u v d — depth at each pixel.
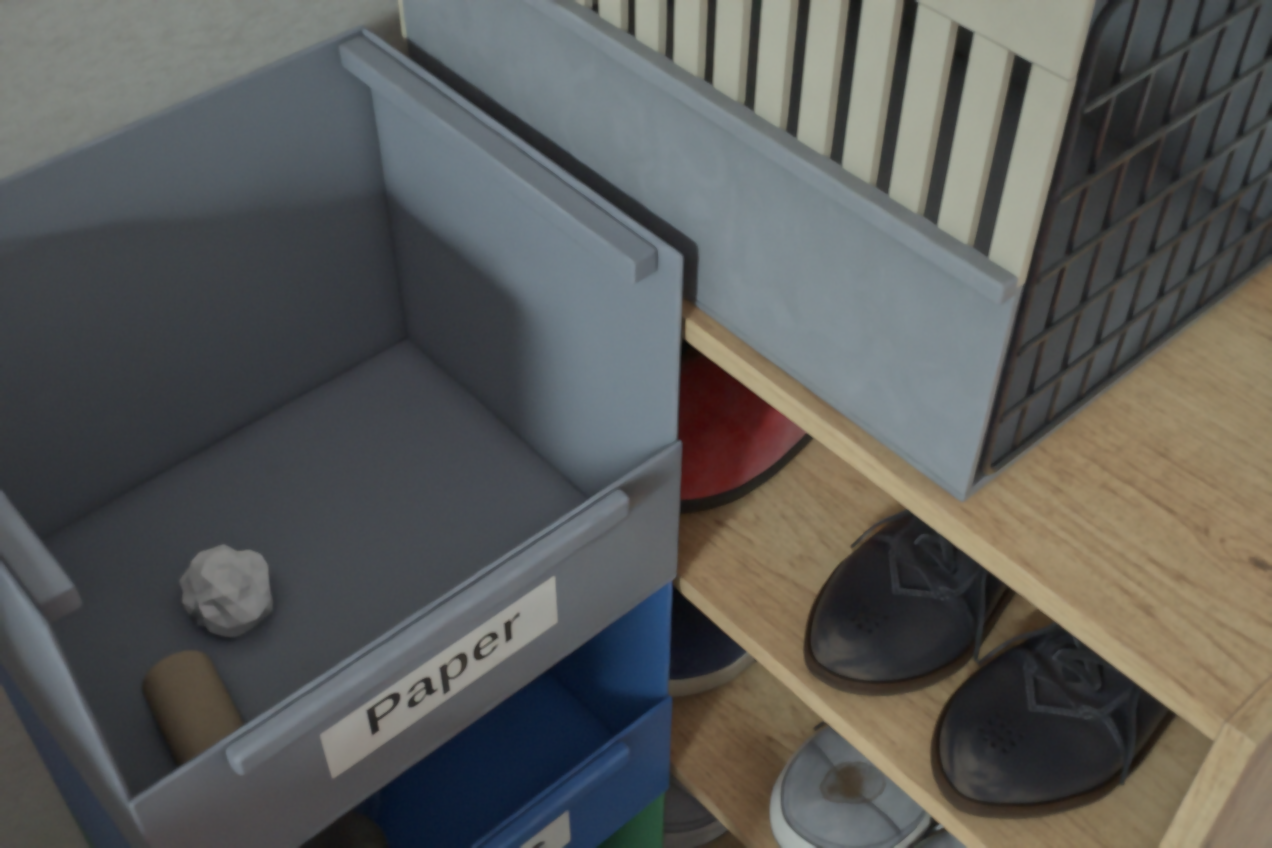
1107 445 0.754
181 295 0.949
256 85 0.898
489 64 0.866
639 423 0.900
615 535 0.886
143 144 0.867
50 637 0.620
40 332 0.892
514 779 1.167
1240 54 0.650
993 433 0.695
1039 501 0.728
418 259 1.031
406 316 1.097
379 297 1.074
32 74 0.822
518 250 0.910
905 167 0.641
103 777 0.747
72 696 0.658
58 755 0.935
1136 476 0.740
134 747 0.878
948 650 0.927
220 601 0.906
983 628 0.953
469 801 1.154
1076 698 0.875
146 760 0.872
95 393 0.946
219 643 0.929
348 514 1.000
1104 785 0.875
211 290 0.964
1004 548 0.708
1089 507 0.726
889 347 0.710
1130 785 0.889
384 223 1.036
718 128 0.729
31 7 0.800
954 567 0.935
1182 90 0.868
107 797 0.792
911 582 0.936
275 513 1.001
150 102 0.883
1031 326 0.806
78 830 1.221
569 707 1.213
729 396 1.026
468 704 0.880
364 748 0.828
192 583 0.911
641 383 0.874
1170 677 0.659
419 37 0.915
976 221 0.629
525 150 0.844
